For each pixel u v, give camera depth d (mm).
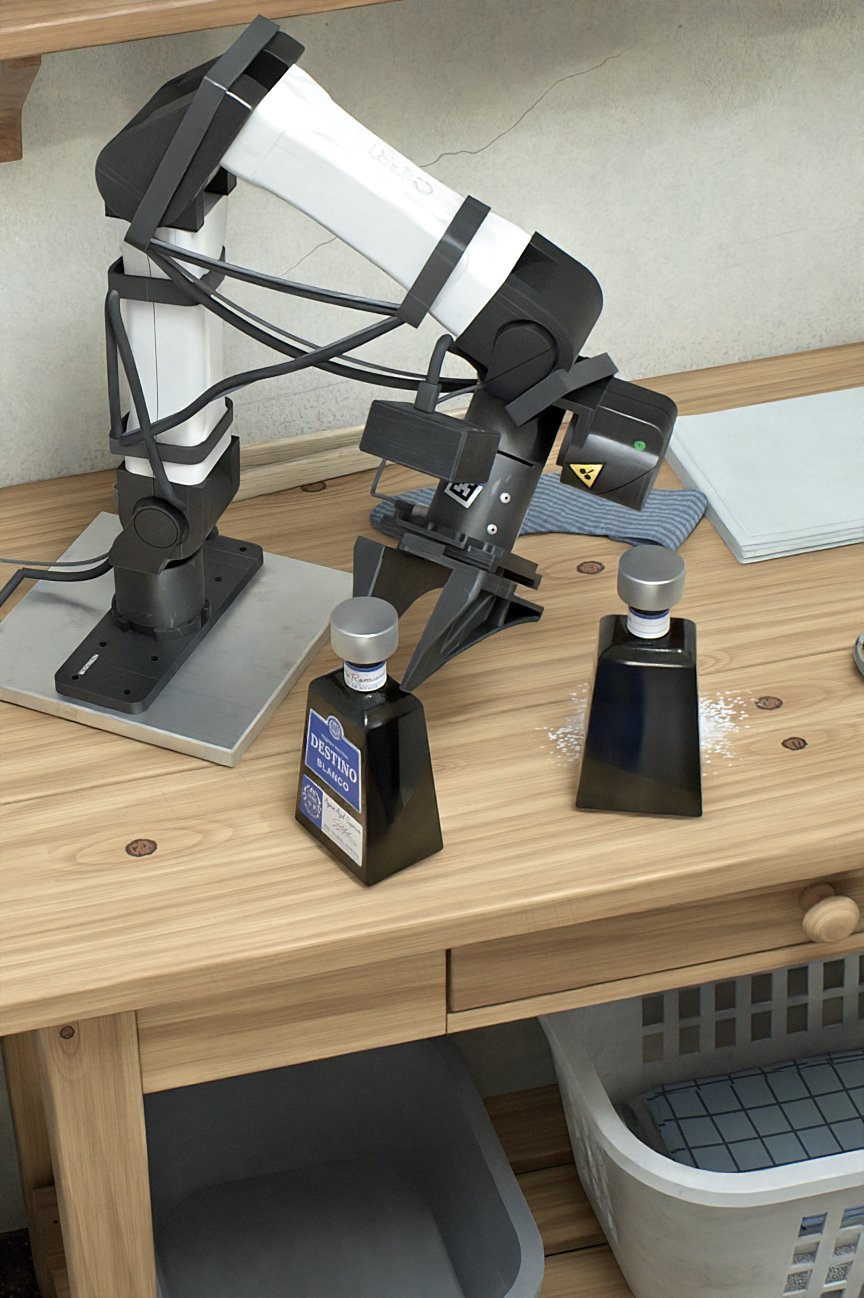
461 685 1746
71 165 1862
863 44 1933
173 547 1708
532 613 1600
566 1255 2176
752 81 1932
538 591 1828
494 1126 2300
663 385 2043
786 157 1974
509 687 1740
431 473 1483
